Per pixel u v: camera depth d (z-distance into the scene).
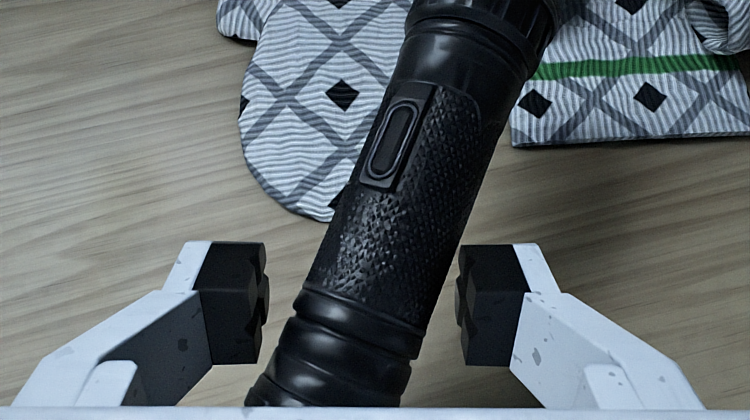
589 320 0.087
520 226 0.166
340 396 0.093
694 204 0.167
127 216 0.171
